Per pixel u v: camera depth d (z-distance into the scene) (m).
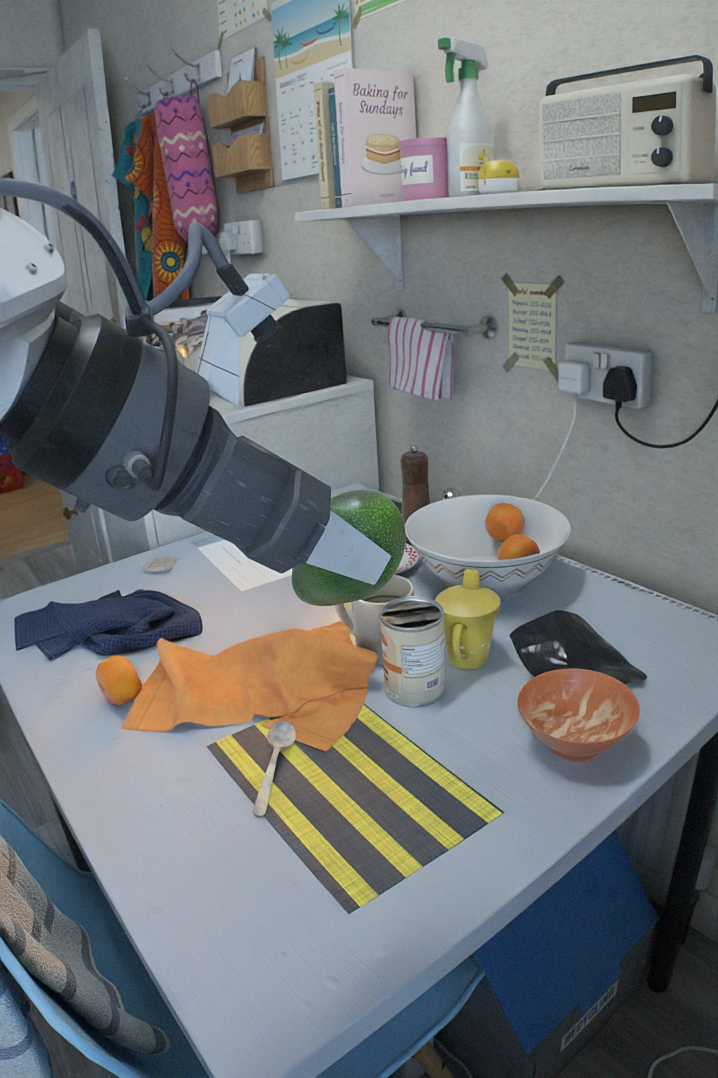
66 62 2.233
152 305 0.339
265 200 1.778
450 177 1.104
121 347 0.331
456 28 1.161
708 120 0.812
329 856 0.637
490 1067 1.003
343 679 0.872
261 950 0.545
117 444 0.328
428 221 1.357
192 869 0.628
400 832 0.660
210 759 0.773
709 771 0.958
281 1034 0.476
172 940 0.555
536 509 1.150
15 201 3.745
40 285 0.286
